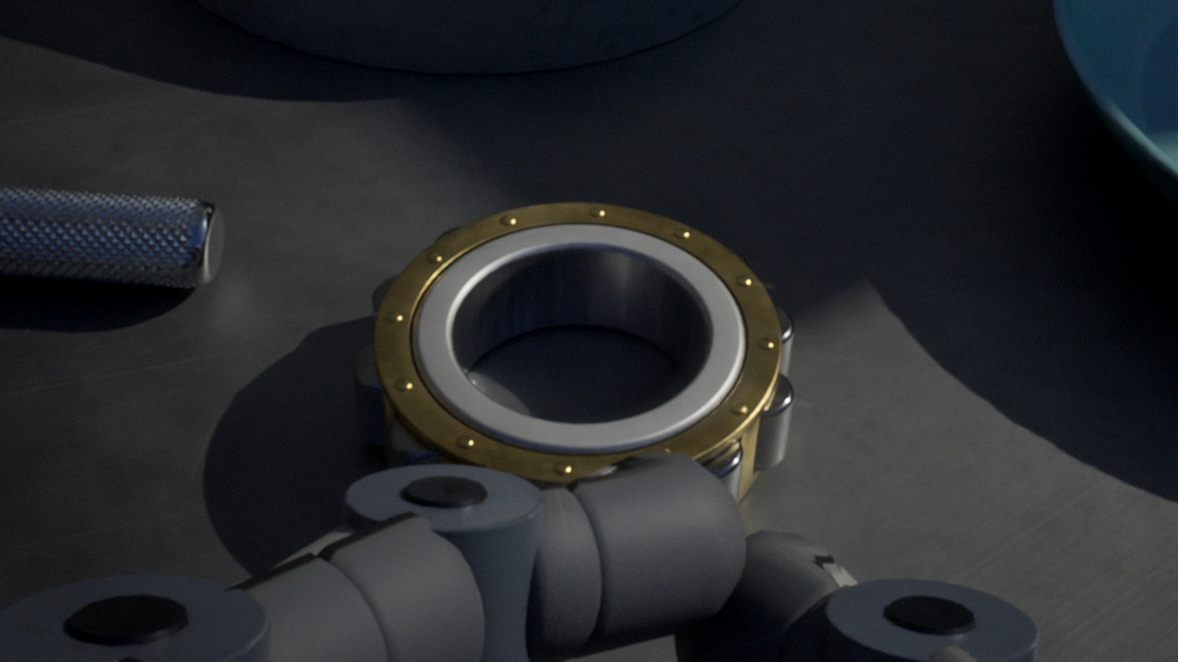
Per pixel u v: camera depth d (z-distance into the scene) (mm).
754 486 269
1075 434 283
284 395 276
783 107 341
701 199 318
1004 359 294
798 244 311
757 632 173
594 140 329
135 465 264
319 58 341
